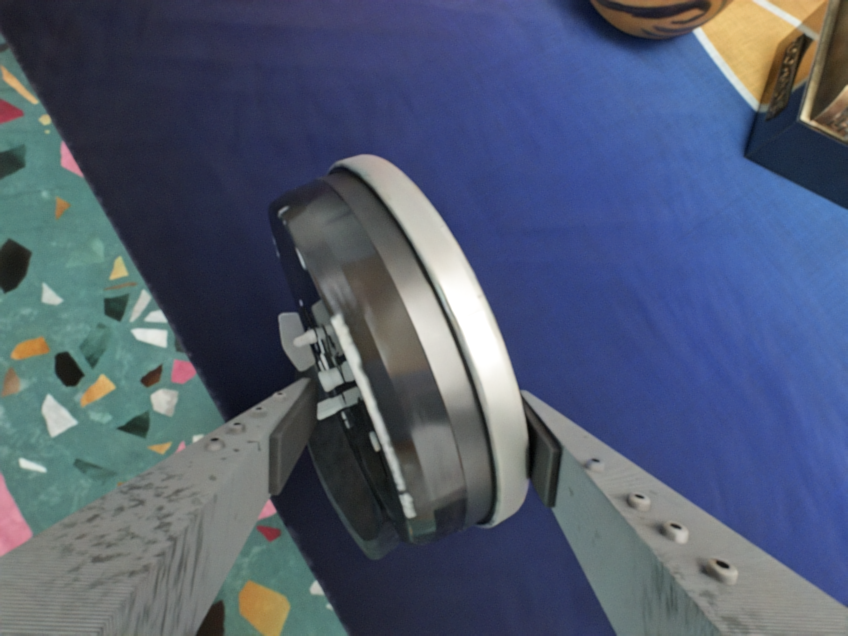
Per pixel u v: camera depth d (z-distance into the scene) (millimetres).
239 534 63
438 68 284
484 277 253
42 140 241
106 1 265
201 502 52
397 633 204
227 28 271
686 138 296
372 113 270
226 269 235
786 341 268
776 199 293
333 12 285
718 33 324
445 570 213
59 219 232
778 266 281
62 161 239
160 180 243
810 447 253
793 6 341
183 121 253
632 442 241
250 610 200
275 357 227
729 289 272
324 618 203
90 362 217
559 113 288
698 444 245
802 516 243
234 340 227
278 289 236
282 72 269
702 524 54
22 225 229
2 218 228
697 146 296
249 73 266
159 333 224
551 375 244
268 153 255
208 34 269
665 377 252
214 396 219
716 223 283
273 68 269
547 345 248
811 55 279
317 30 280
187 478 57
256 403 221
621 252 269
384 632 204
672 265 271
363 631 203
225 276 234
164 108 253
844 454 255
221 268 235
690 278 270
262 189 249
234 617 199
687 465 241
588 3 315
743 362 261
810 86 266
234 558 62
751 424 252
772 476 246
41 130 242
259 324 230
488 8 302
